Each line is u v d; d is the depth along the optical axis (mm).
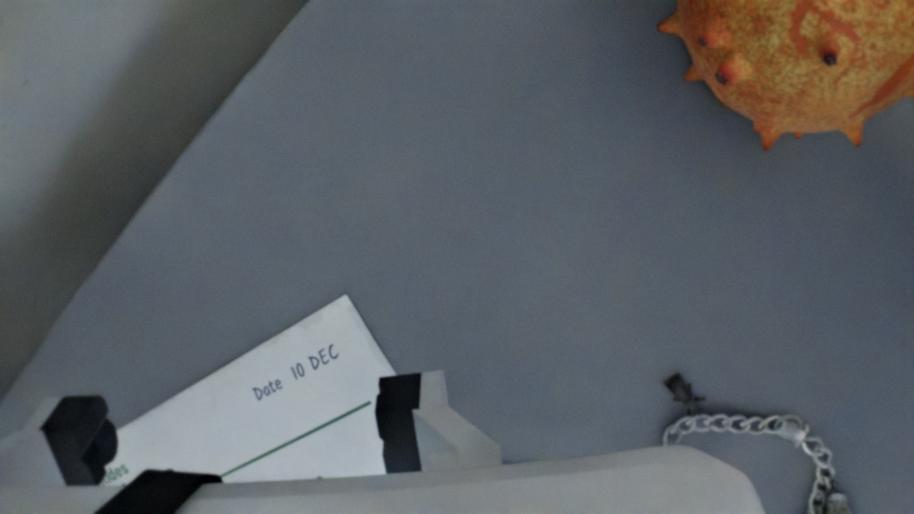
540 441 278
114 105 361
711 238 248
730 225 246
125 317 314
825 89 166
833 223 237
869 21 151
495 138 259
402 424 160
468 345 277
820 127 180
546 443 278
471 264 270
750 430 256
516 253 266
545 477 121
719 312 252
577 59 247
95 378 327
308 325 290
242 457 312
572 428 274
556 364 270
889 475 248
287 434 304
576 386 270
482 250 268
